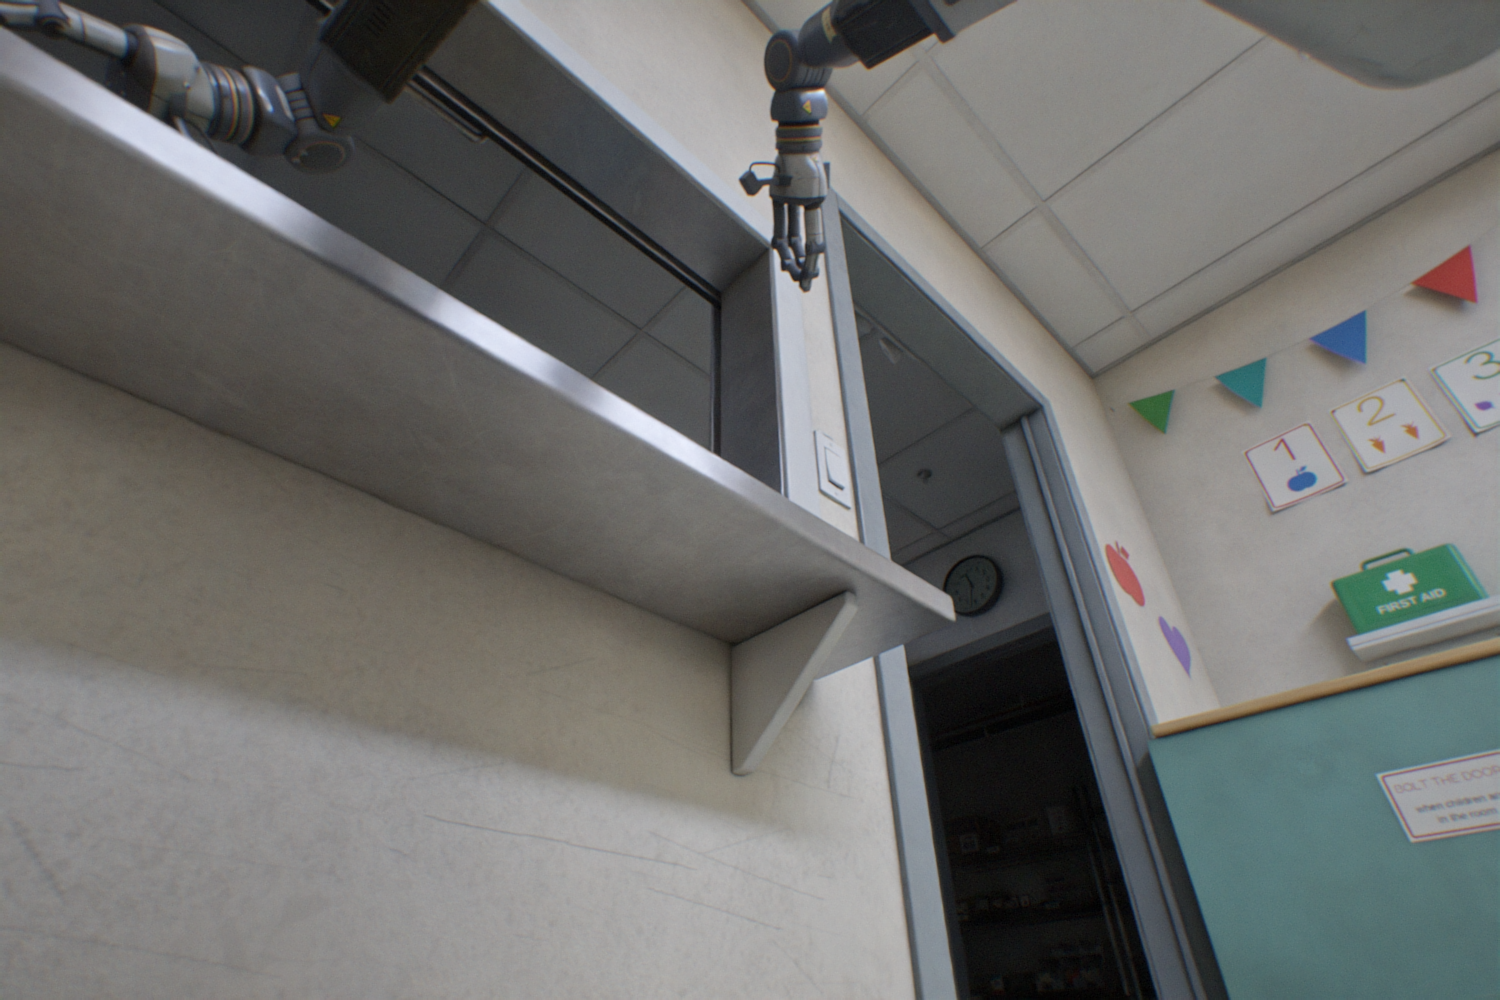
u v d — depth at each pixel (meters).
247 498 0.539
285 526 0.549
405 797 0.527
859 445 1.230
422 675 0.573
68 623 0.440
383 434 0.543
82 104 0.367
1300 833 1.334
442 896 0.516
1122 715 1.678
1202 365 2.580
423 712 0.561
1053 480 2.046
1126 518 2.329
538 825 0.586
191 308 0.452
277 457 0.567
